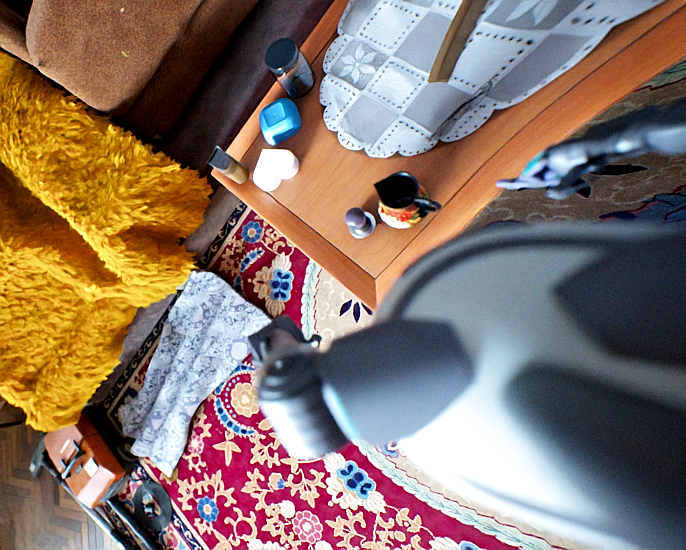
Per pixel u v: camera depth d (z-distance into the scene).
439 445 0.341
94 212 1.230
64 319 1.538
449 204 0.845
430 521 1.251
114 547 1.964
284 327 0.639
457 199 0.837
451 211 0.842
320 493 1.442
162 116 1.325
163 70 1.202
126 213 1.197
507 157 0.795
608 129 0.567
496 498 0.331
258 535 1.560
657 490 0.112
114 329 1.578
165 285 1.448
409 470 1.292
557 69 0.777
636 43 0.750
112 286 1.429
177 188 1.280
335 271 0.968
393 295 0.392
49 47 1.011
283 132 1.027
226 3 1.141
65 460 1.850
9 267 1.350
